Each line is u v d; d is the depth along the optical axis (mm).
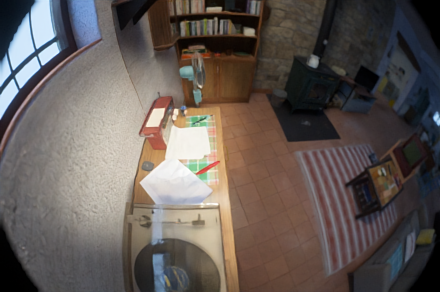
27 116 90
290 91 1944
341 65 1853
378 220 1001
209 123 828
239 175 1482
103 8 234
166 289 278
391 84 3101
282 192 1370
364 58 1604
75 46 268
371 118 2322
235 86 1923
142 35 619
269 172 1507
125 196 522
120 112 528
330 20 987
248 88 1955
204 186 608
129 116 609
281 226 1161
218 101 2138
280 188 1396
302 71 1550
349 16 1038
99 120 388
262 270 916
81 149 297
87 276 154
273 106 2181
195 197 577
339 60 1779
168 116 708
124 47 476
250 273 904
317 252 959
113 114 476
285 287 783
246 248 1051
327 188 1369
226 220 525
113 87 457
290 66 1986
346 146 1754
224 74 1756
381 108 2800
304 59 1623
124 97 552
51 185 162
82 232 227
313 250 980
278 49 1755
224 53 1686
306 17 1282
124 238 431
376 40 1149
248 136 1797
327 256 909
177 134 765
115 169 479
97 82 352
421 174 1230
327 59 1811
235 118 1982
